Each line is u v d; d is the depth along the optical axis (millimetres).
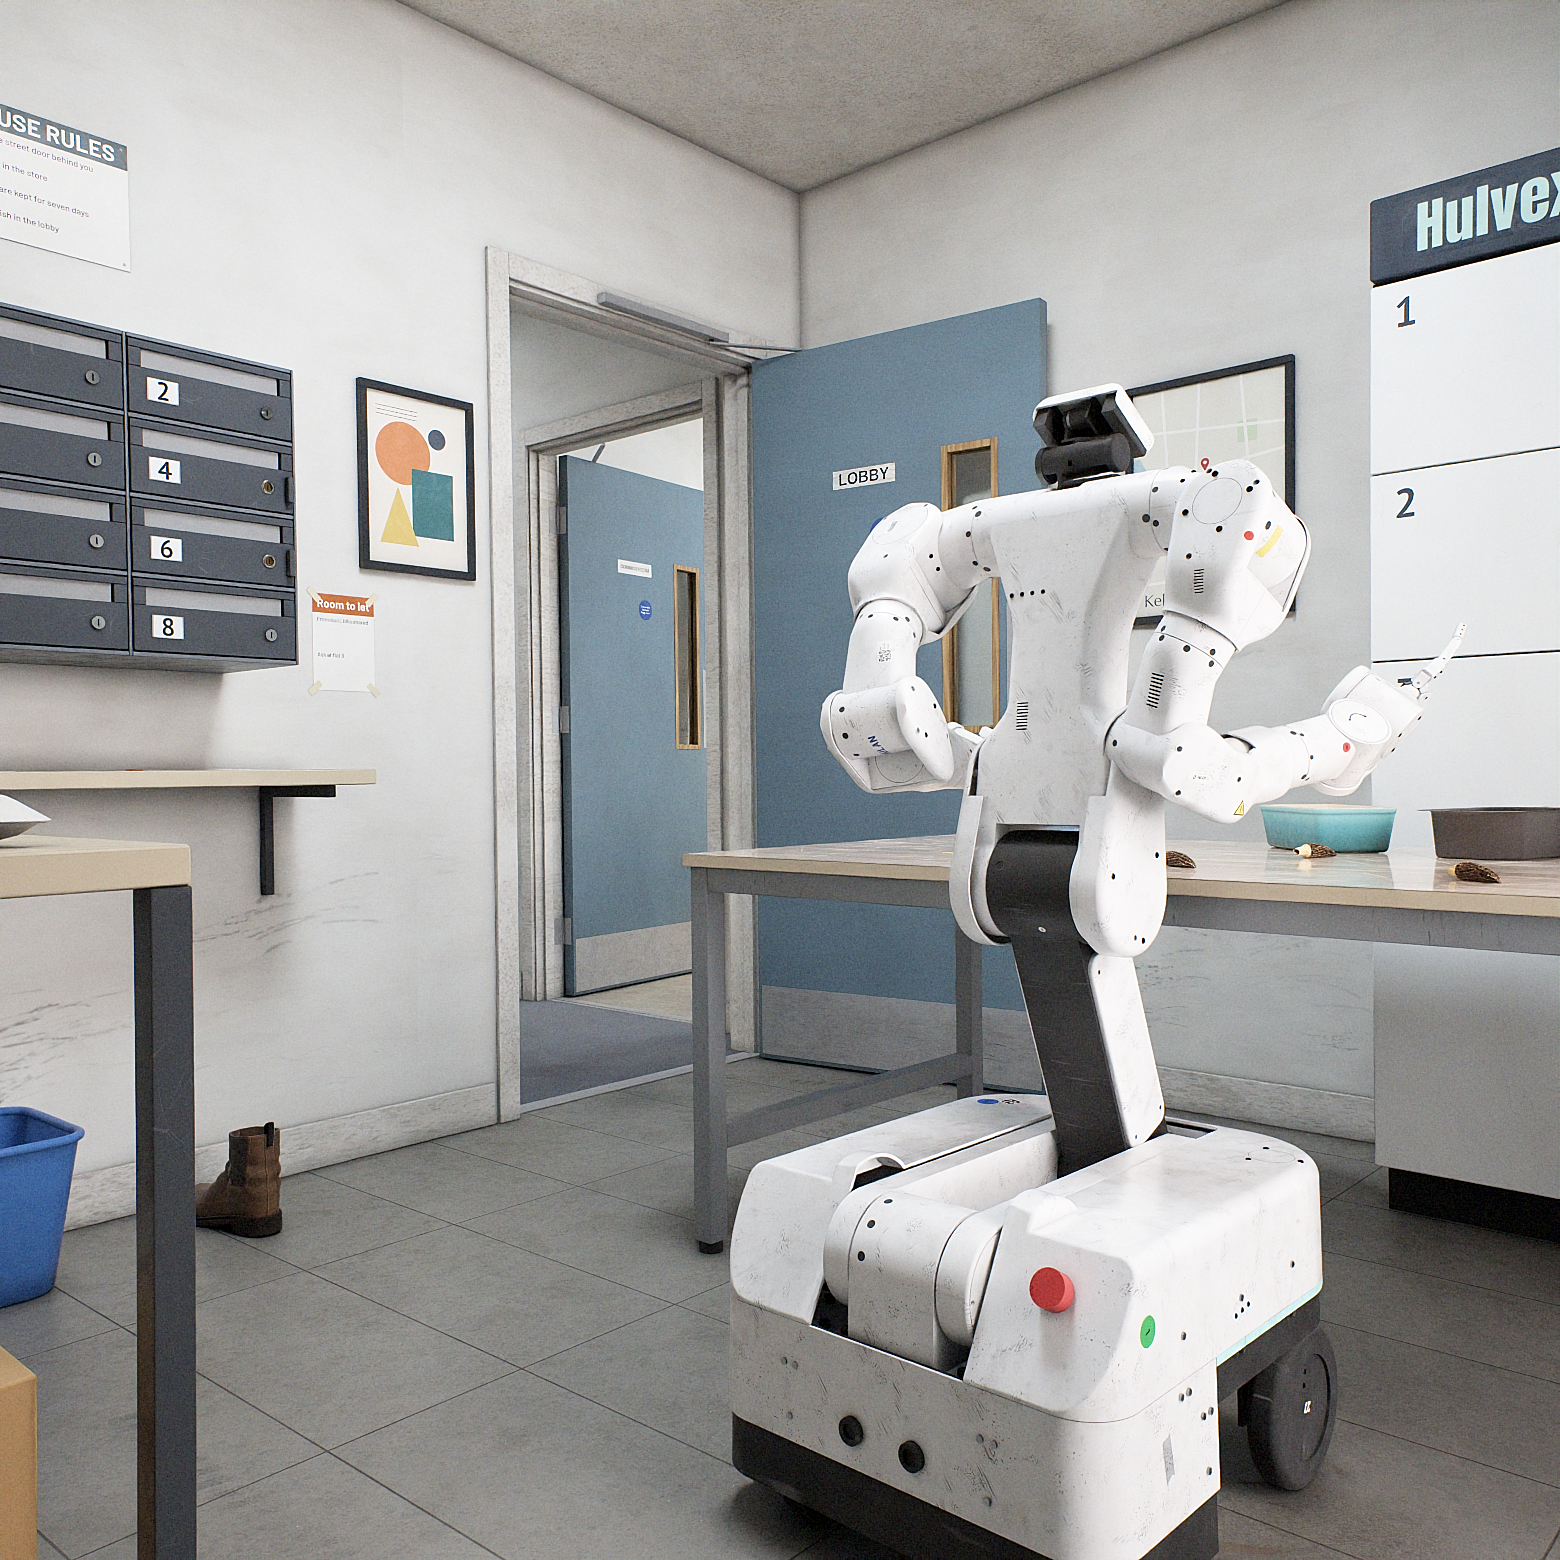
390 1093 3090
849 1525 1447
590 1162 2961
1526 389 2389
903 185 3887
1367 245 3047
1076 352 3528
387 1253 2419
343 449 3005
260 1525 1557
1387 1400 1830
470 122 3258
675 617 5619
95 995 2615
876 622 1696
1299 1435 1591
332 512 2984
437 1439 1746
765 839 3969
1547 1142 2384
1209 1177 1549
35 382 2258
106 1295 2250
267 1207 2517
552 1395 1862
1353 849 2218
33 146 2538
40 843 1023
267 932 2871
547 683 5080
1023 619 1674
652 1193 2739
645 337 3741
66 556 2292
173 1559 978
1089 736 1593
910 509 1809
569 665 5111
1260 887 1696
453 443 3210
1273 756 1573
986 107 3625
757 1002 4067
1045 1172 1749
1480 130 2895
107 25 2641
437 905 3182
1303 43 3137
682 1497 1599
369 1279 2297
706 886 2377
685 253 3789
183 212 2746
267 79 2880
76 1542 1533
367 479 3028
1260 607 1497
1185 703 1494
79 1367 1980
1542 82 2819
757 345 3848
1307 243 3134
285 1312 2164
